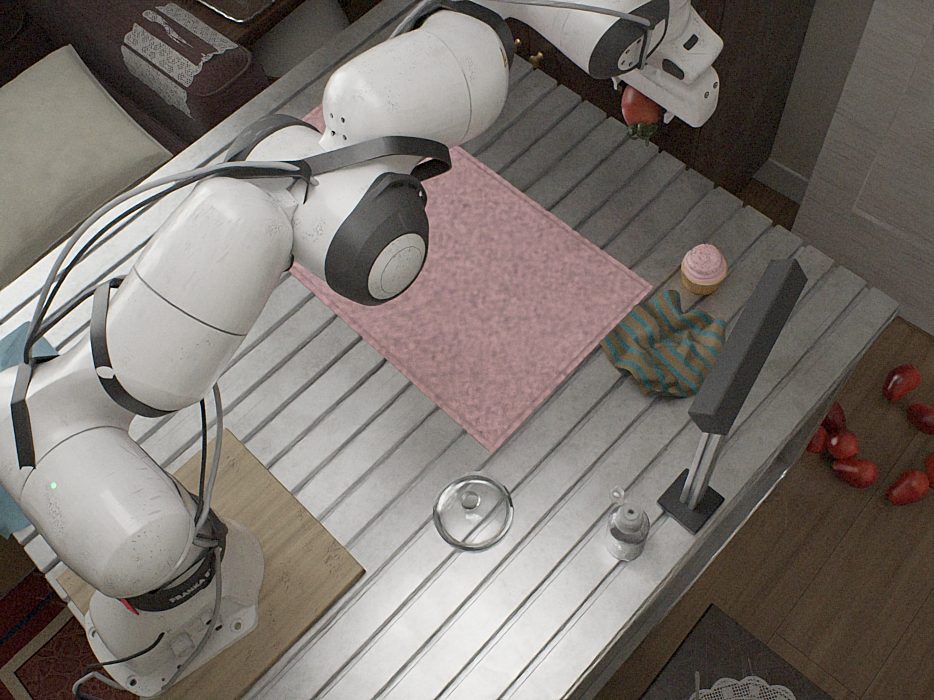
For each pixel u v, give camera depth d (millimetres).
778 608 1760
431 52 800
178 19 1795
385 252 772
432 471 1161
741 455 1143
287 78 1504
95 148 1692
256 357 1259
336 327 1273
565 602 1073
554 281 1279
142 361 737
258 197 749
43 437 765
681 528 1105
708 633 1323
